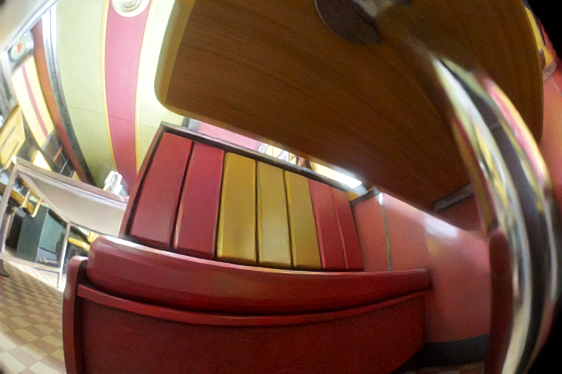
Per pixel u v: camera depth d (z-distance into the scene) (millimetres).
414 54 97
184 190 753
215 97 356
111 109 2932
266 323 304
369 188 1106
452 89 71
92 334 191
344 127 406
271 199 930
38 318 420
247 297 313
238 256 714
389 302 457
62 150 3495
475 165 63
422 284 583
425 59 88
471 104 61
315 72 301
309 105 365
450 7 132
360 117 377
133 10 1498
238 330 314
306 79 315
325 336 379
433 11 153
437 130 367
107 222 1319
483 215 59
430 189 607
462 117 68
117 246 253
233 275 320
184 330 273
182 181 776
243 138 3171
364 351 402
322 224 998
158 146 793
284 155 2159
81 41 1635
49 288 1025
